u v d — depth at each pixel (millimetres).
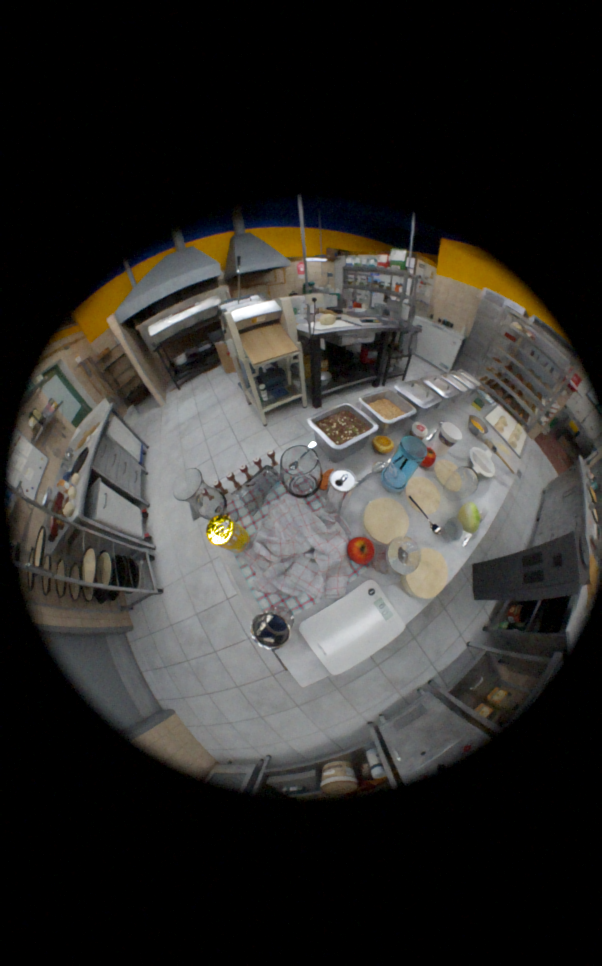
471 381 689
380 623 356
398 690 796
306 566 429
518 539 1161
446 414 673
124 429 1474
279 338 1219
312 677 318
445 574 373
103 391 1651
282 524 484
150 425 2266
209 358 2560
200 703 747
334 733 646
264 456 1735
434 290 1622
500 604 939
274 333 1203
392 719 570
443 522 467
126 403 2476
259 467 546
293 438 1812
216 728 622
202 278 1165
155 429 2183
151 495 1644
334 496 381
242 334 1137
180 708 676
